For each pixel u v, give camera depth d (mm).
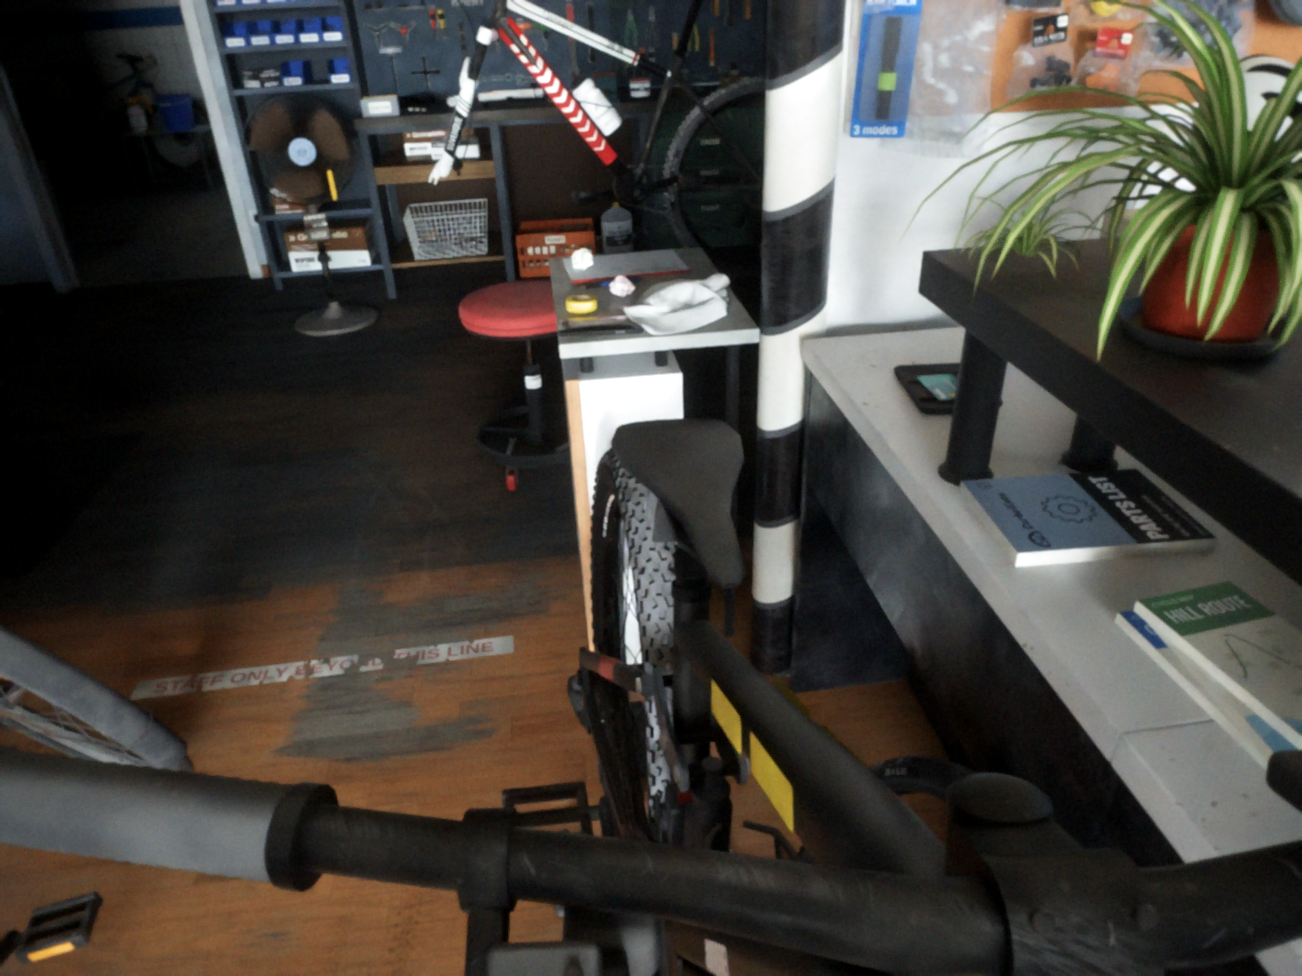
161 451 2965
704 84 4598
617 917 293
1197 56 614
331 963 1361
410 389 3343
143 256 5336
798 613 1729
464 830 285
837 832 452
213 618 2144
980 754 967
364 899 1457
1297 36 1376
